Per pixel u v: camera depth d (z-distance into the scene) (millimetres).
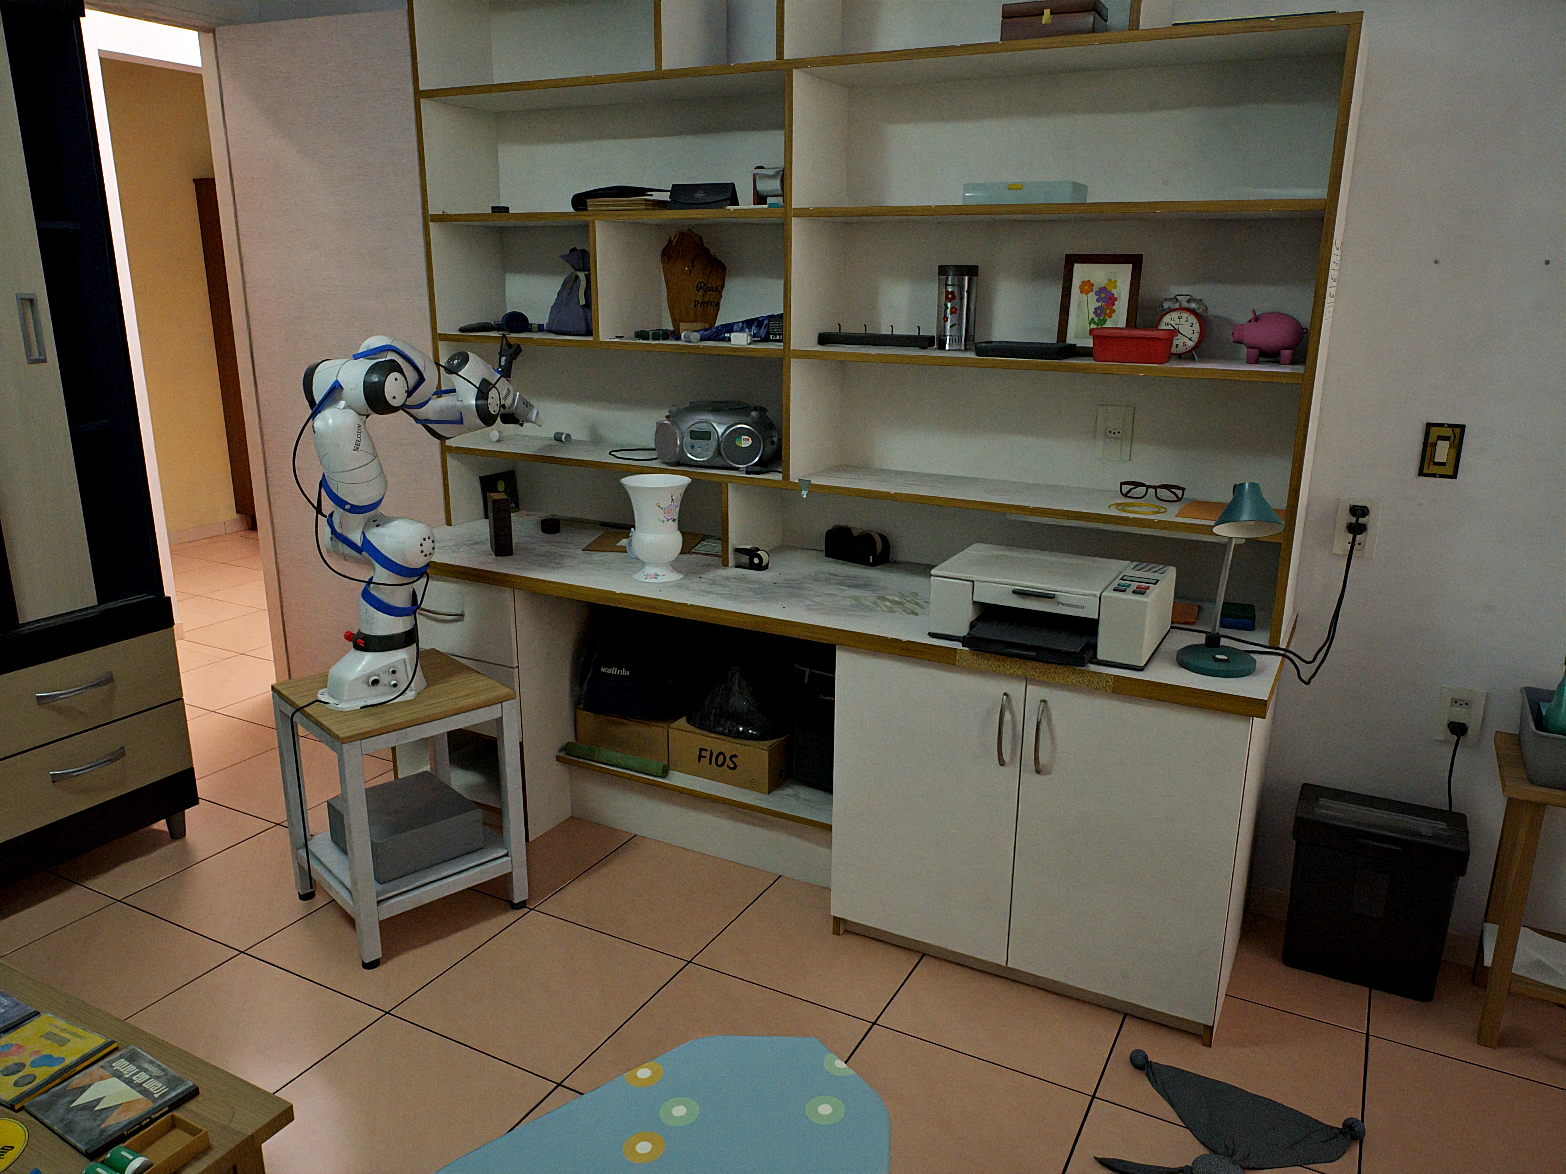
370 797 2603
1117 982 2210
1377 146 2171
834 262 2674
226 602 4975
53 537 2559
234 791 3184
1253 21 1973
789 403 2574
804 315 2577
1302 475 2117
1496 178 2096
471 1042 2162
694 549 2909
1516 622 2251
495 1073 2079
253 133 3330
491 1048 2146
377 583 2357
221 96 3389
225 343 6010
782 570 2735
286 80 3238
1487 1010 2163
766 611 2403
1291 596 2332
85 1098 1318
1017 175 2488
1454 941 2440
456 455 3139
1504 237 2112
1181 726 2031
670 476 2675
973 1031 2210
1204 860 2070
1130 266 2363
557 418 3243
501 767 2523
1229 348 2370
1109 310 2384
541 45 2976
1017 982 2365
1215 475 2442
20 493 2485
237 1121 1297
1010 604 2144
